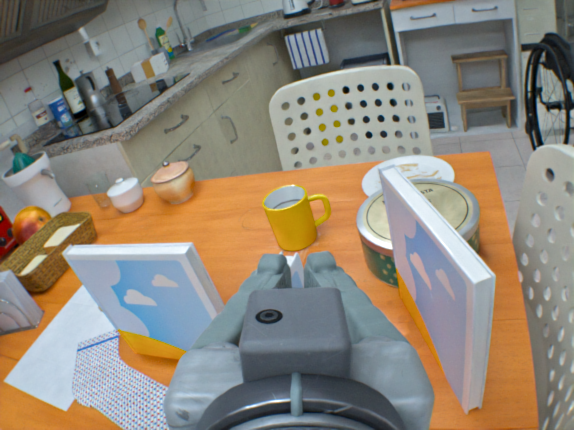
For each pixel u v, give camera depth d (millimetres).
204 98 1711
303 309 128
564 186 603
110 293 546
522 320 494
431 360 492
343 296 206
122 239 976
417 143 1218
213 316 504
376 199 680
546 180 646
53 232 1039
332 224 795
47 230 1024
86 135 1332
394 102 2826
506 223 657
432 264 392
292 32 2716
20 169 1108
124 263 492
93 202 1233
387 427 106
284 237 740
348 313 194
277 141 1318
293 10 2381
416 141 1217
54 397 590
